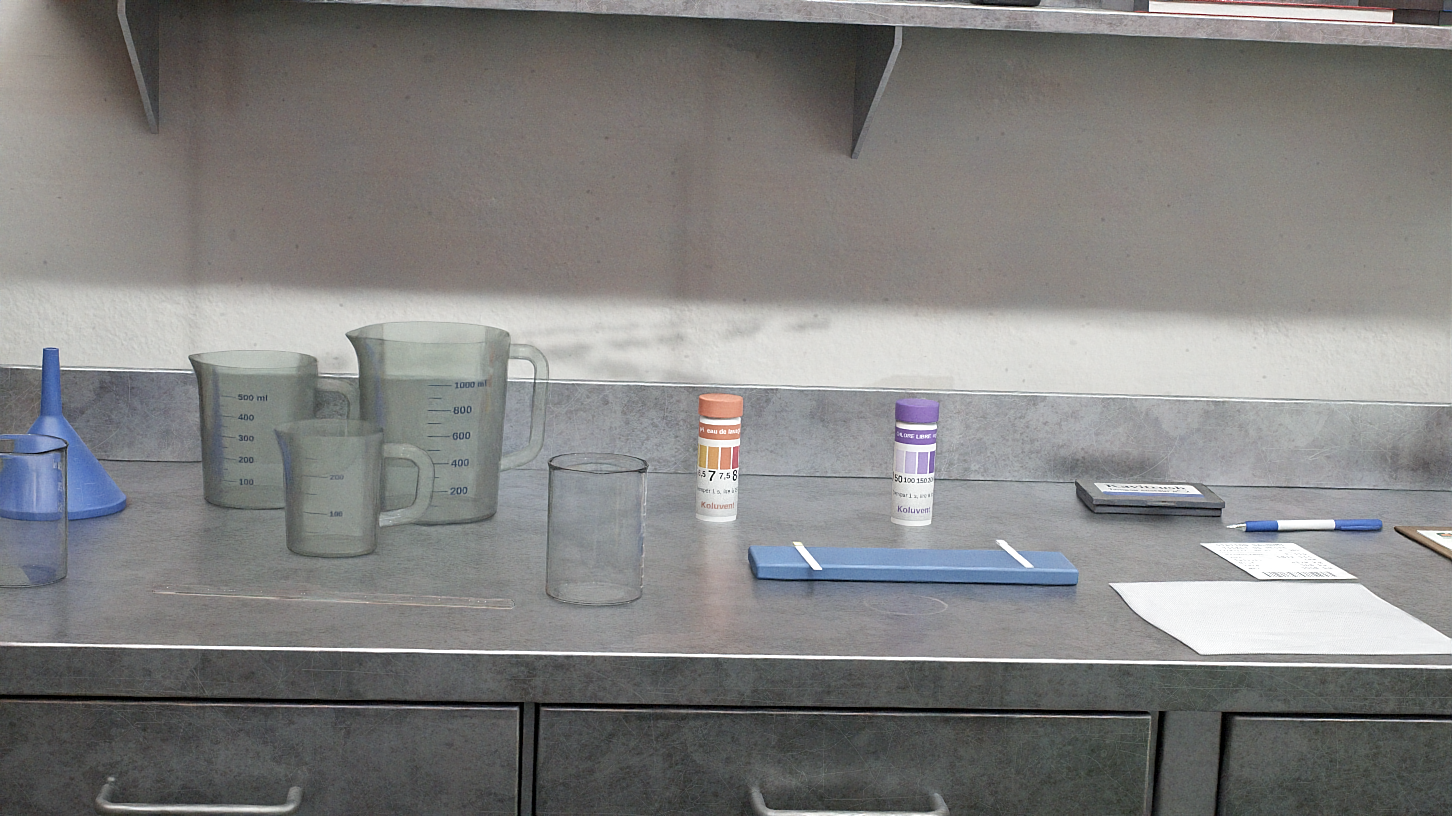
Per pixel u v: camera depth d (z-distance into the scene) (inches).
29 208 85.40
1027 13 78.36
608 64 86.40
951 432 88.89
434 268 87.05
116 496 78.65
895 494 81.57
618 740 65.56
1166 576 75.88
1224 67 88.43
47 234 85.61
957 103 87.76
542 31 85.99
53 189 85.37
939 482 88.68
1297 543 81.25
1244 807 67.53
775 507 83.34
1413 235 90.13
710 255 87.87
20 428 85.80
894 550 75.47
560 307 87.69
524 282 87.42
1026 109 88.03
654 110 86.82
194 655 63.80
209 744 64.56
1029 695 66.07
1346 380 90.83
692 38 86.51
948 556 74.99
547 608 68.97
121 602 67.64
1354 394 90.95
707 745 65.81
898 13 77.99
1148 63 88.15
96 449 86.17
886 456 88.82
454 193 86.66
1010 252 88.85
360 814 65.25
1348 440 90.33
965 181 88.26
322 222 86.41
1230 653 67.18
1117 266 89.31
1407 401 91.19
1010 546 79.04
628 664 64.91
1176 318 89.84
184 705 64.32
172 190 85.75
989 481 89.24
